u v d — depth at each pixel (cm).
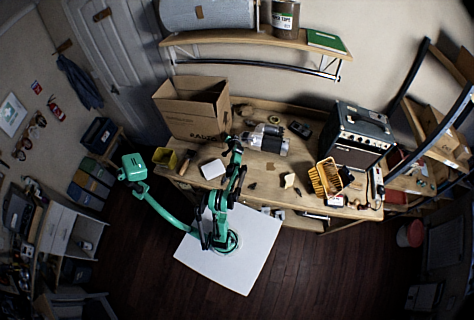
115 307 108.0
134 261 139.7
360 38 50.3
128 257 141.9
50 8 45.7
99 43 87.0
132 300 115.6
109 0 56.4
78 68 105.4
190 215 164.3
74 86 113.2
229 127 95.9
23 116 71.1
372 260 113.2
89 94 127.0
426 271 69.4
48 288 64.0
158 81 113.6
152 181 188.4
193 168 88.9
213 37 56.1
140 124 176.0
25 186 84.4
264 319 103.7
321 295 107.8
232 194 42.5
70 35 77.1
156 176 191.5
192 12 47.1
